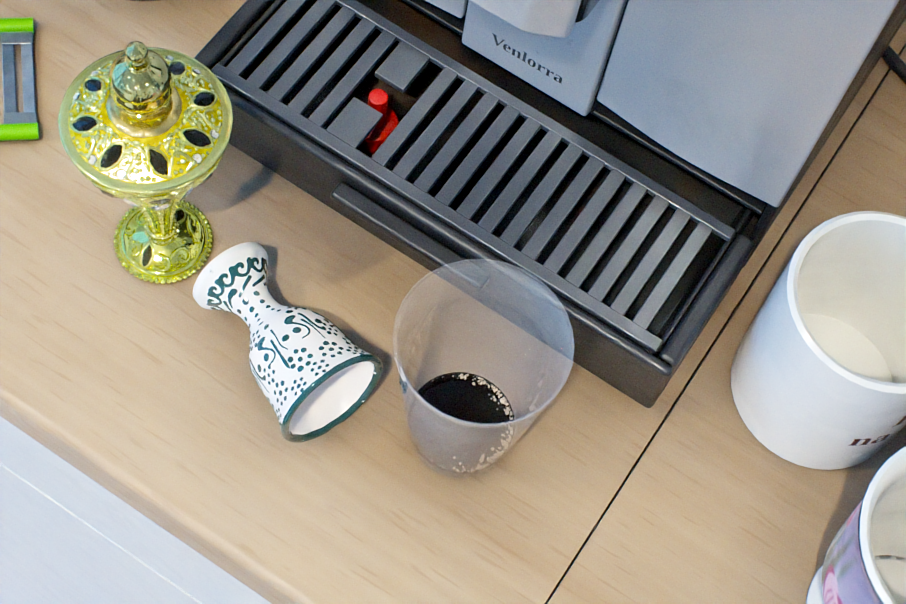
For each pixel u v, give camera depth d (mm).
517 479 682
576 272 672
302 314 661
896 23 685
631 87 662
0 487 903
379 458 680
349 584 654
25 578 1131
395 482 676
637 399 687
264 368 654
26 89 738
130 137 608
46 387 679
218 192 729
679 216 689
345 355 646
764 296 733
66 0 767
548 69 686
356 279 716
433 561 662
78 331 692
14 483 868
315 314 665
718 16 593
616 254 677
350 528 665
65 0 767
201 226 716
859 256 674
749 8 580
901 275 674
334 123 692
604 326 661
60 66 750
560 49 670
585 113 697
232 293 675
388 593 654
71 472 759
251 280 677
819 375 623
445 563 662
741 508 686
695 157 671
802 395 644
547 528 673
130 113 599
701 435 699
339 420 682
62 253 708
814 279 690
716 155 661
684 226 687
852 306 711
